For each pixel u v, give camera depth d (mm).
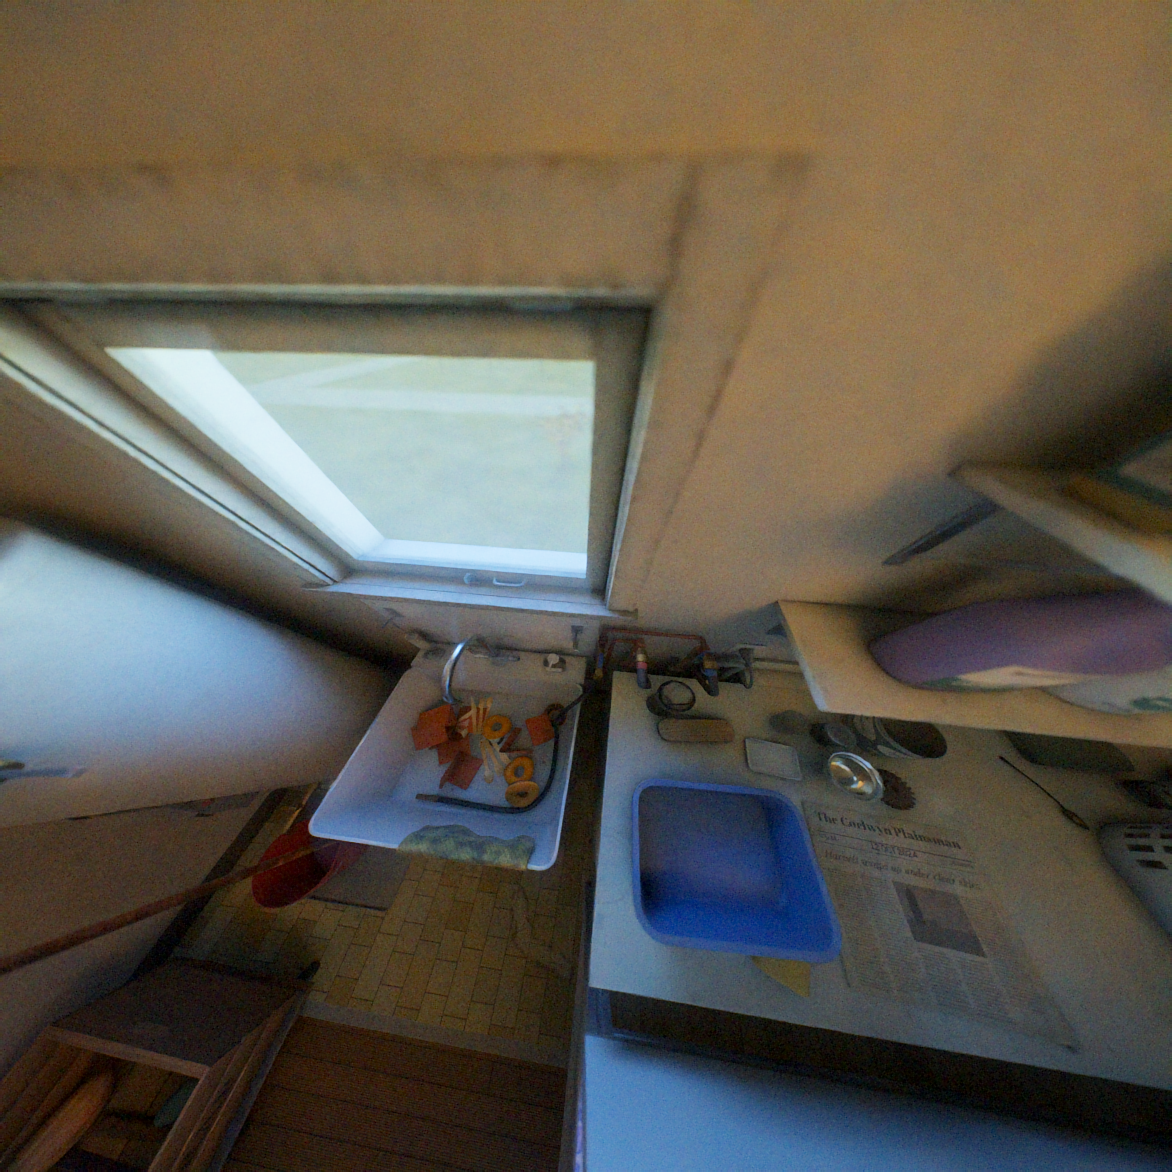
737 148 151
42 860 722
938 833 622
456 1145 768
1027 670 318
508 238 178
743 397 253
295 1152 760
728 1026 899
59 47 147
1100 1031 455
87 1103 713
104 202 182
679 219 165
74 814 502
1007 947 512
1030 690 419
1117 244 164
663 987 481
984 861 594
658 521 379
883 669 441
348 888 1097
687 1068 472
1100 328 194
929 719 388
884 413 252
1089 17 118
